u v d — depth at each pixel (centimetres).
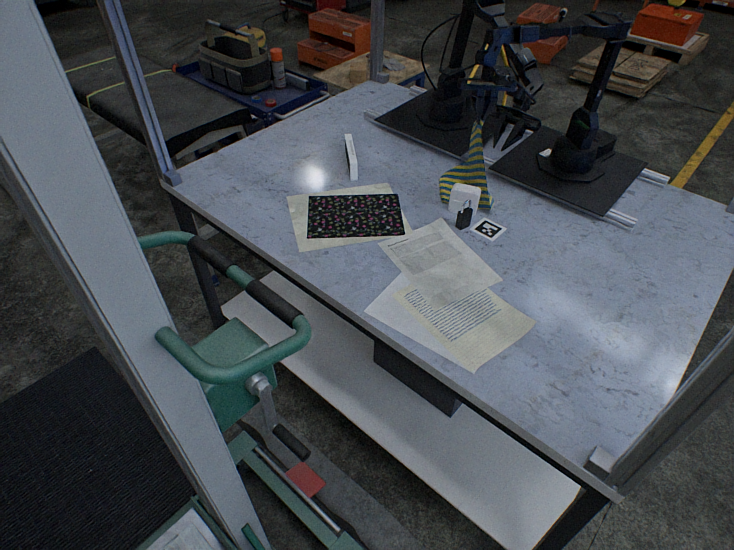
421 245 132.3
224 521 116.9
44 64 43.6
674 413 67.9
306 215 141.2
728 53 482.2
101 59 260.9
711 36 517.0
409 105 185.0
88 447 183.7
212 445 95.7
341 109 189.9
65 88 45.9
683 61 455.2
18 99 43.4
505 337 109.8
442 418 169.1
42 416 192.4
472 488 152.0
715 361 59.5
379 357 180.5
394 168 159.9
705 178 320.8
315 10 498.0
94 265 57.1
